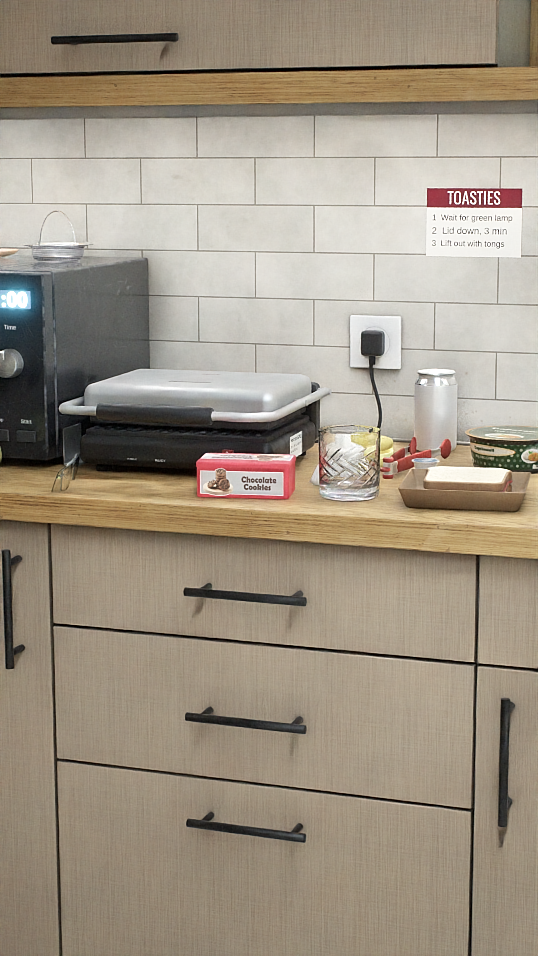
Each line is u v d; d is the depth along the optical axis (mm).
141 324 2828
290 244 2786
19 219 2939
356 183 2732
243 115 2789
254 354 2840
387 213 2724
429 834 2272
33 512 2357
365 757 2283
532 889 2237
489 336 2705
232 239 2818
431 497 2241
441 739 2243
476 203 2673
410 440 2771
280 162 2768
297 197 2769
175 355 2888
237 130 2782
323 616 2267
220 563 2303
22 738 2455
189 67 2541
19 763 2464
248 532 2256
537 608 2169
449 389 2652
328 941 2349
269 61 2499
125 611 2364
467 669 2214
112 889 2449
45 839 2472
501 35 2420
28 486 2416
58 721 2430
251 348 2840
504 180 2654
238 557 2293
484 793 2236
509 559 2170
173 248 2855
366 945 2331
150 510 2297
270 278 2808
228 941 2401
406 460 2497
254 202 2794
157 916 2432
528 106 2636
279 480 2313
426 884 2286
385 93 2451
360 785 2293
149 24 2550
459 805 2251
